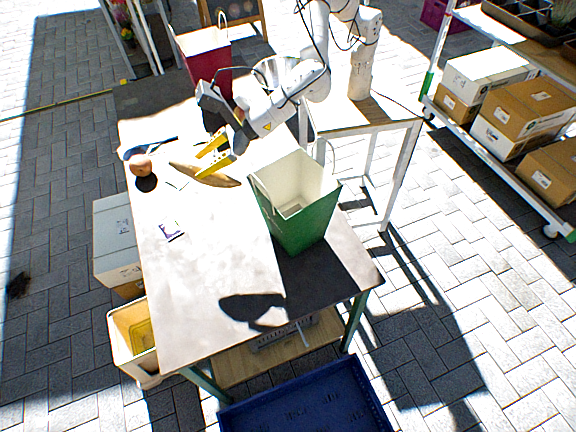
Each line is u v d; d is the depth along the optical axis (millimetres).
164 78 1591
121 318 1470
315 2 758
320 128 1284
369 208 2091
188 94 1505
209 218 1095
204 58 1261
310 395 1486
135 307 1459
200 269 987
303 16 769
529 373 1509
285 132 1327
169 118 1410
